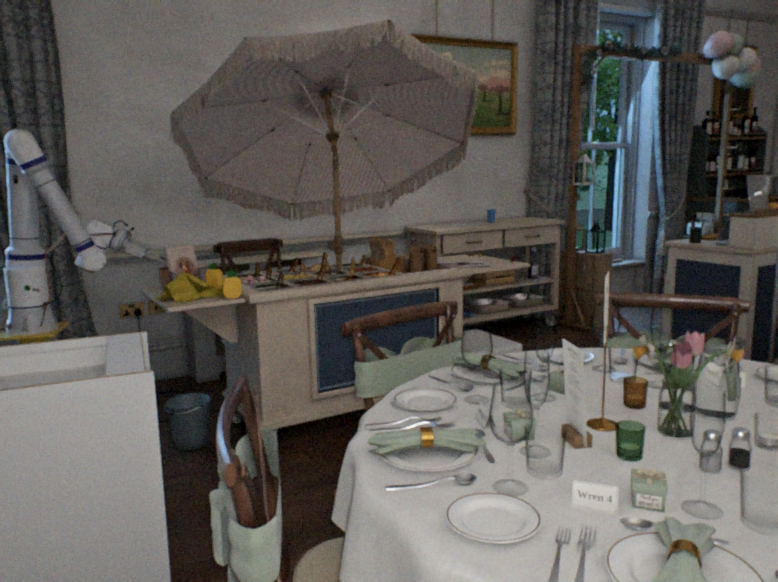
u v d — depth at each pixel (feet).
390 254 12.230
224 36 13.971
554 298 17.882
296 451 10.594
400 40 9.896
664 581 2.974
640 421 5.080
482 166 17.824
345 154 13.020
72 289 13.006
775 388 5.753
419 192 16.951
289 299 10.089
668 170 20.710
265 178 12.953
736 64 18.501
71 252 13.007
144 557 6.304
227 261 14.071
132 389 6.006
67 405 5.830
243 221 14.761
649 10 20.027
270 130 12.094
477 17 17.030
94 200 13.199
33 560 5.947
